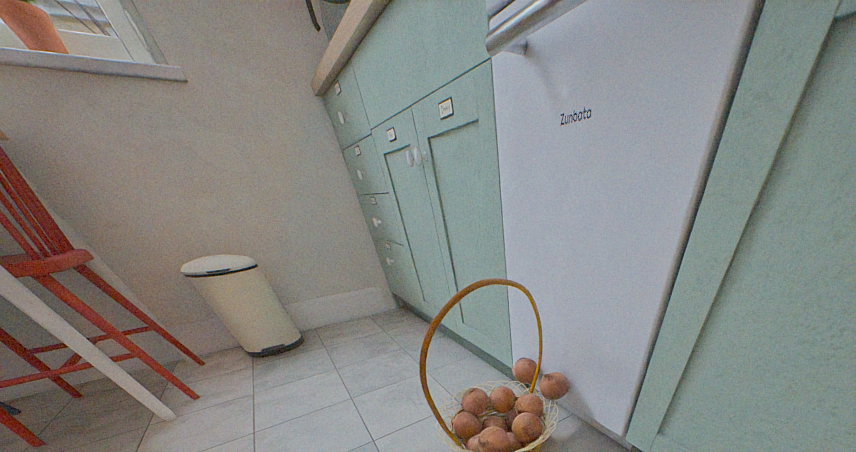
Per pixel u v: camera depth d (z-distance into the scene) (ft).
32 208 2.510
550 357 2.308
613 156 1.265
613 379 1.865
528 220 1.836
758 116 0.895
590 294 1.706
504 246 2.178
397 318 5.272
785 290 1.043
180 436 2.836
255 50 3.313
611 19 1.061
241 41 3.231
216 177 3.616
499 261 2.303
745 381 1.283
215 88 3.288
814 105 0.819
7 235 3.014
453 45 1.708
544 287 1.997
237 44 3.226
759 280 1.088
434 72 1.935
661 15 0.954
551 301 2.004
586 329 1.858
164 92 3.118
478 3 1.464
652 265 1.342
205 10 3.016
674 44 0.960
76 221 3.205
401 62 2.165
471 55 1.639
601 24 1.091
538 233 1.818
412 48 2.001
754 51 0.845
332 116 3.811
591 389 2.083
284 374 3.757
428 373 3.618
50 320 2.284
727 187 1.025
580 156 1.383
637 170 1.215
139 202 3.381
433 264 3.410
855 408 1.035
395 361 3.917
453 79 1.831
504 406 2.343
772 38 0.810
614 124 1.207
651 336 1.517
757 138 0.917
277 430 2.847
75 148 2.988
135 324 3.849
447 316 3.734
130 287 3.665
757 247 1.051
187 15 2.974
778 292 1.060
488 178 1.977
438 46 1.805
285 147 3.822
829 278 0.944
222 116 3.411
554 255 1.793
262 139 3.675
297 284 4.641
